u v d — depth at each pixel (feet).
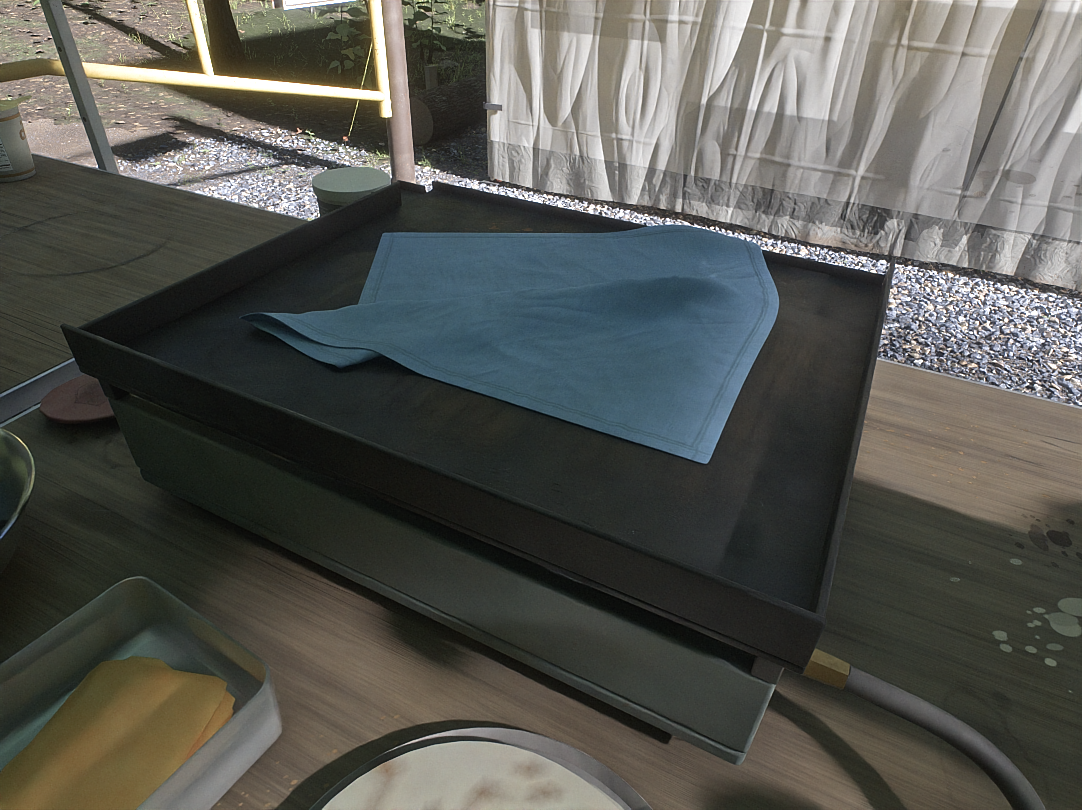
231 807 1.127
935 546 1.646
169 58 16.539
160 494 1.709
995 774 1.053
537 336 1.585
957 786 1.190
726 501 1.174
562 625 1.152
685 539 1.100
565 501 1.162
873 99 8.049
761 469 1.244
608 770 1.165
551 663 1.240
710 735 1.122
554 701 1.295
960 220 8.357
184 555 1.554
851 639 1.426
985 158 7.888
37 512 1.647
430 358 1.489
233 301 1.700
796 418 1.374
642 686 1.138
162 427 1.450
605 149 9.857
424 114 12.323
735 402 1.413
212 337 1.558
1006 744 1.254
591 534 0.971
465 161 11.895
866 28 7.710
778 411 1.392
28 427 1.906
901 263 8.994
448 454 1.252
